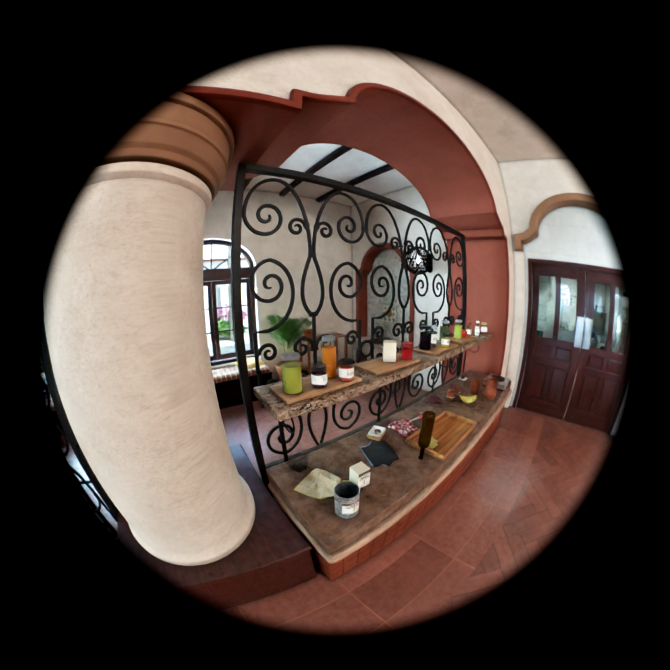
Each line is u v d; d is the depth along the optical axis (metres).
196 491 0.608
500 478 1.476
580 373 1.758
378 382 1.151
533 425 2.099
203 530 0.598
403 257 1.600
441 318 3.173
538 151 1.329
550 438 1.740
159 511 0.481
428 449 1.244
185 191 0.525
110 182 0.287
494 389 1.790
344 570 0.873
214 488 0.693
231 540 0.690
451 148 1.349
